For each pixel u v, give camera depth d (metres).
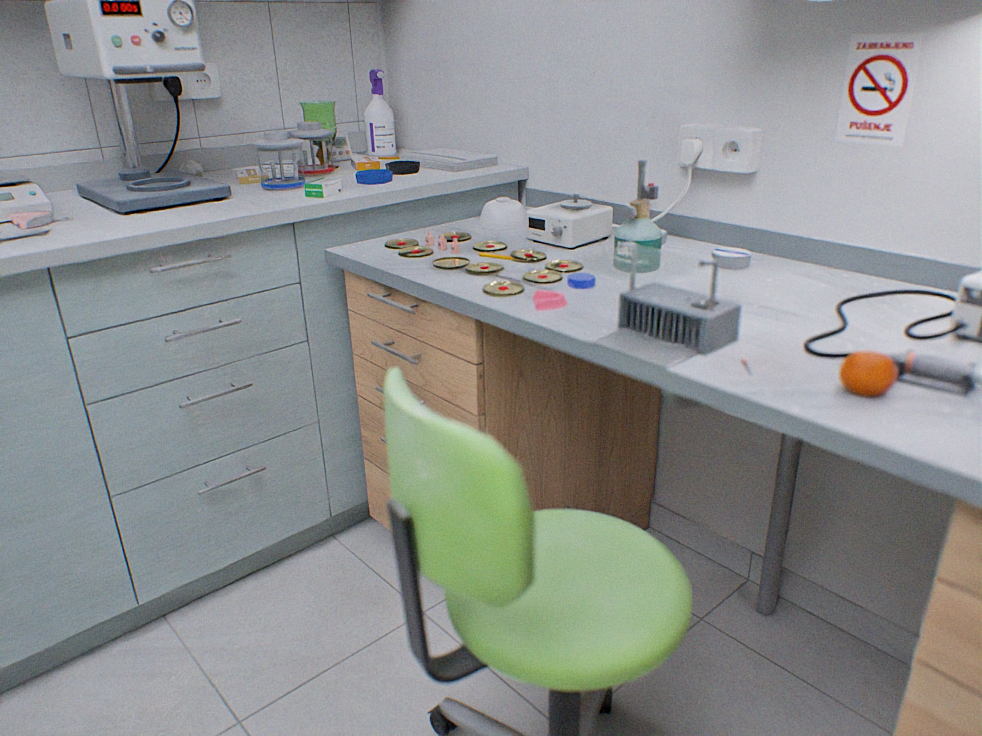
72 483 1.478
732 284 1.368
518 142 2.006
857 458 0.859
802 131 1.434
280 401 1.737
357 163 2.004
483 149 2.116
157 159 1.959
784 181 1.488
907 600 1.546
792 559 1.730
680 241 1.655
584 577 1.072
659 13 1.588
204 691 1.556
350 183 1.838
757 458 1.723
